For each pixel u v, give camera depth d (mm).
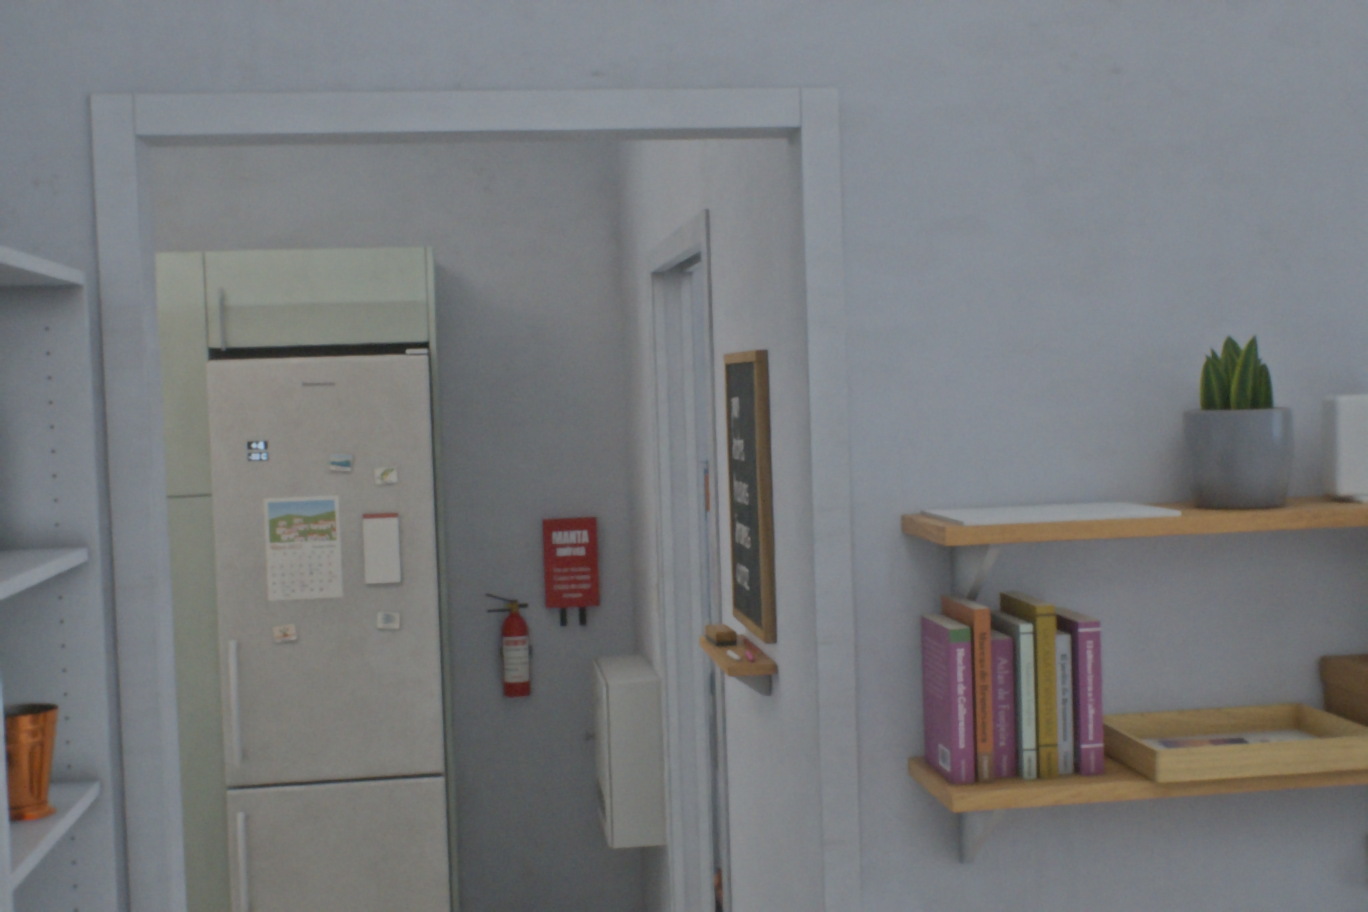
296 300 4629
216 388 4537
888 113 2373
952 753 2240
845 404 2371
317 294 4636
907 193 2381
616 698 4615
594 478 5344
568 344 5316
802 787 2682
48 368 2190
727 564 3371
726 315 3259
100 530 2249
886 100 2371
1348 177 2470
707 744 4532
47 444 2194
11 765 2006
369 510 4606
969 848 2376
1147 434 2444
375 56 2273
